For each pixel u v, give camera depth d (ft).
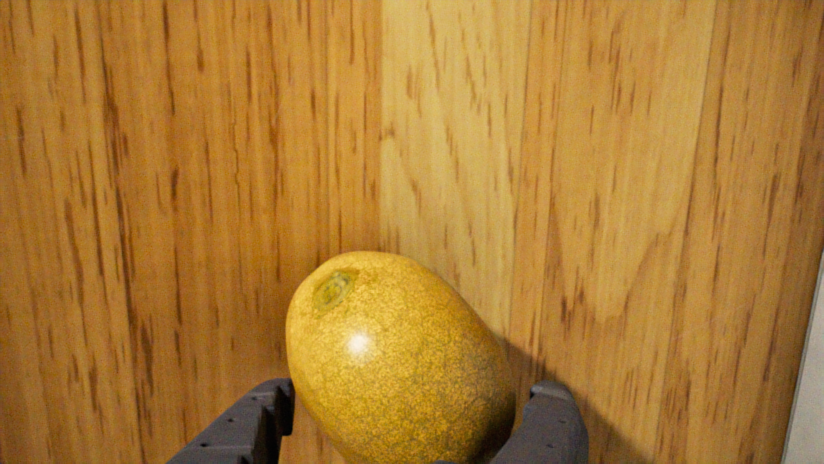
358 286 0.686
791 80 0.819
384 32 0.717
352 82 0.725
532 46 0.750
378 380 0.650
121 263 0.733
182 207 0.729
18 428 0.763
